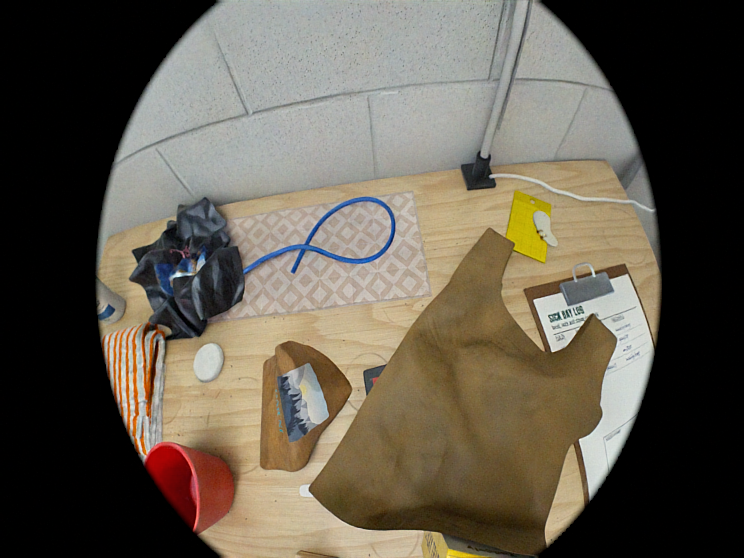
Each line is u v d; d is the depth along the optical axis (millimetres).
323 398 320
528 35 318
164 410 356
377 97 391
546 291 389
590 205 455
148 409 336
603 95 383
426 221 465
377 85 375
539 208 457
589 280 382
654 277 382
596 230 431
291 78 352
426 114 421
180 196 496
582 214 448
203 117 375
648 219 714
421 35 322
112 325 426
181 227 464
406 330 385
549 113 425
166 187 471
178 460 285
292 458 285
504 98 359
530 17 296
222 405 357
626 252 408
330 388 335
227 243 452
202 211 472
